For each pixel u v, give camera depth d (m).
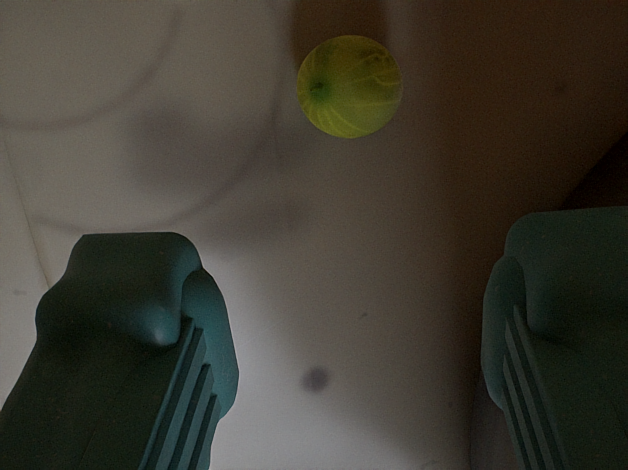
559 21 0.174
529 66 0.176
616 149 0.177
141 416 0.071
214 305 0.086
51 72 0.148
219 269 0.175
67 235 0.162
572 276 0.073
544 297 0.073
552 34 0.175
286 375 0.192
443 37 0.168
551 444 0.066
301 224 0.176
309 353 0.191
